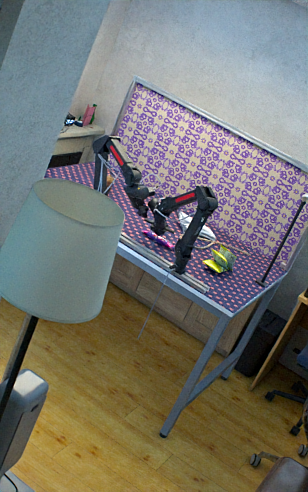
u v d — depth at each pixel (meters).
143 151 4.306
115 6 4.658
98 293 1.776
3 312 3.992
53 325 4.085
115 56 4.933
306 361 3.996
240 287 3.510
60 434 3.252
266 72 4.438
